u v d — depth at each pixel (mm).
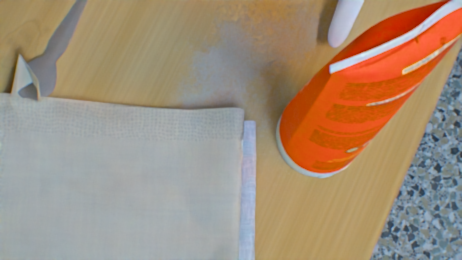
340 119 486
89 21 613
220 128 592
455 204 1580
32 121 585
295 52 625
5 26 606
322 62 626
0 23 606
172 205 585
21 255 569
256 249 595
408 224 1564
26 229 572
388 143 619
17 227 572
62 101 593
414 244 1558
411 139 622
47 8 612
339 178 611
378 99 459
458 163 1596
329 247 600
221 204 580
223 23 624
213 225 579
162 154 591
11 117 584
